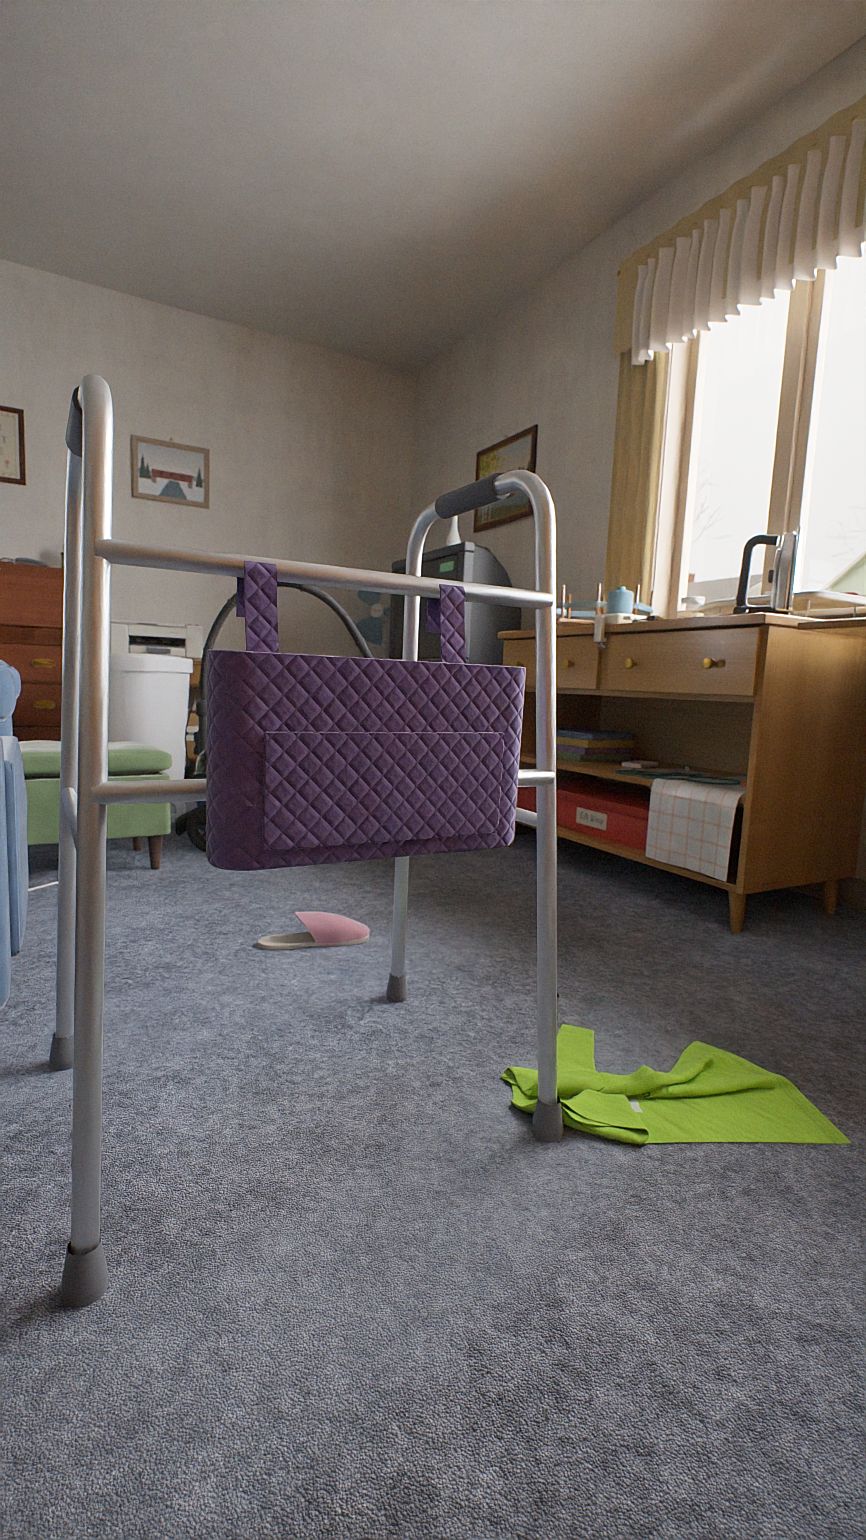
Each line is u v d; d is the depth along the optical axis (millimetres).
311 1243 755
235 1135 927
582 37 2017
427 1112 994
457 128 2366
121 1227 766
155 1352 627
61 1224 767
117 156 2559
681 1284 722
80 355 3431
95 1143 672
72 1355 621
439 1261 738
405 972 1347
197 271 3270
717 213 2314
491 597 838
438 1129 957
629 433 2737
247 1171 861
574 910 1927
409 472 4330
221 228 2947
